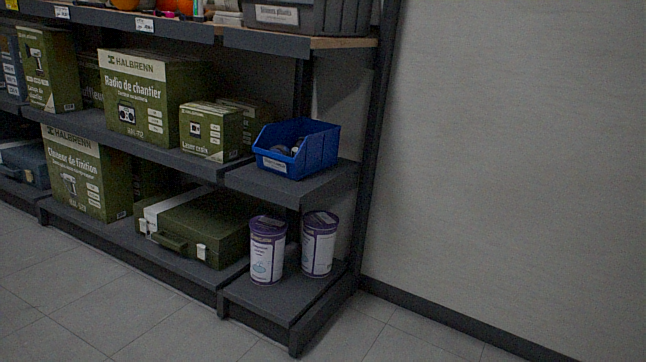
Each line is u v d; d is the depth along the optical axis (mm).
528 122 1131
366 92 1341
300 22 954
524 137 1146
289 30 979
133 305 1385
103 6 1309
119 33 1853
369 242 1495
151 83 1245
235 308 1333
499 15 1097
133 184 1719
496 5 1094
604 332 1185
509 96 1137
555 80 1075
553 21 1044
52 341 1221
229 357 1215
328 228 1318
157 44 1755
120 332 1271
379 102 1265
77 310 1344
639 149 1029
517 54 1101
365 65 1187
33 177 1824
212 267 1388
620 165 1057
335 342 1307
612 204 1089
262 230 1258
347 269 1497
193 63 1283
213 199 1615
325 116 1442
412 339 1352
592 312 1186
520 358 1323
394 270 1474
